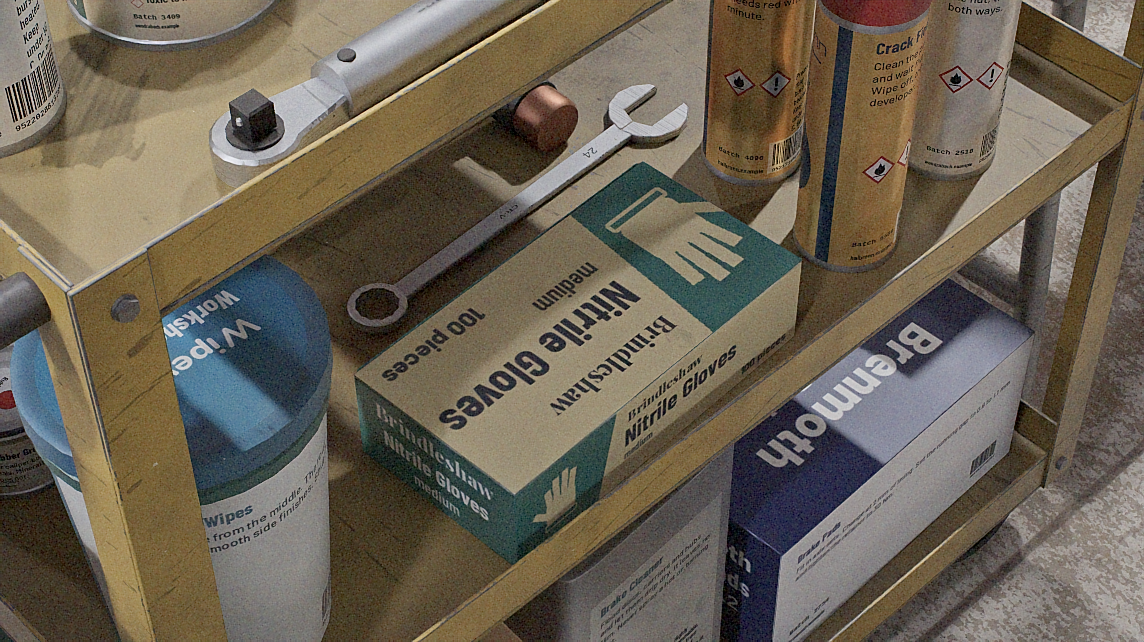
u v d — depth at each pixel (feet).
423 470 3.978
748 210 4.567
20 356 3.357
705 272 4.140
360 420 4.052
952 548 5.347
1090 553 5.962
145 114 3.007
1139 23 4.649
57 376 2.801
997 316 5.339
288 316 3.421
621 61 4.903
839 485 4.977
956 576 5.911
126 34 3.092
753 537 4.888
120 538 2.971
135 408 2.798
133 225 2.855
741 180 4.611
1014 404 5.475
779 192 4.605
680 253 4.175
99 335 2.673
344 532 3.988
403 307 4.342
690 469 4.070
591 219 4.241
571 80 4.859
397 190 4.616
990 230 4.466
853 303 4.380
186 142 2.966
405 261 4.469
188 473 2.953
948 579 5.905
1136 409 6.320
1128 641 5.762
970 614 5.825
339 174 2.854
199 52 3.098
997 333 5.300
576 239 4.203
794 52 4.384
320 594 3.721
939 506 5.457
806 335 4.320
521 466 3.814
